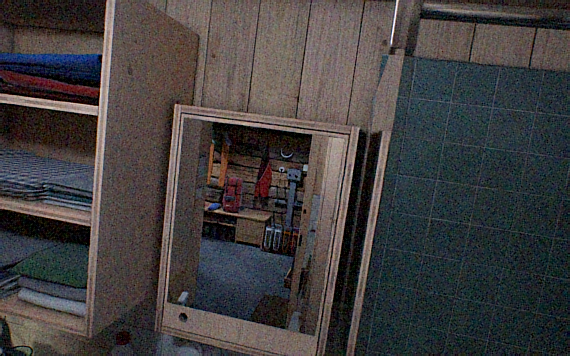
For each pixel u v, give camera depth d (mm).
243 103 1086
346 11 1006
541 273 965
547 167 939
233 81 1085
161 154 977
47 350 1300
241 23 1064
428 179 1000
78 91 775
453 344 1027
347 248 1067
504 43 939
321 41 1026
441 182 992
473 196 980
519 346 994
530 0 856
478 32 948
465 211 988
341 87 1028
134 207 890
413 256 1025
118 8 728
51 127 1199
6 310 839
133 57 798
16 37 1192
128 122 817
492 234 980
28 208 800
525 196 955
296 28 1036
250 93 1079
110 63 731
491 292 994
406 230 1022
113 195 804
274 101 1067
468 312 1011
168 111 978
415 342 1046
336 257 913
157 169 968
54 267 860
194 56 1074
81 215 780
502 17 334
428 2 345
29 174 902
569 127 921
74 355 1279
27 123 1215
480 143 964
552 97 922
